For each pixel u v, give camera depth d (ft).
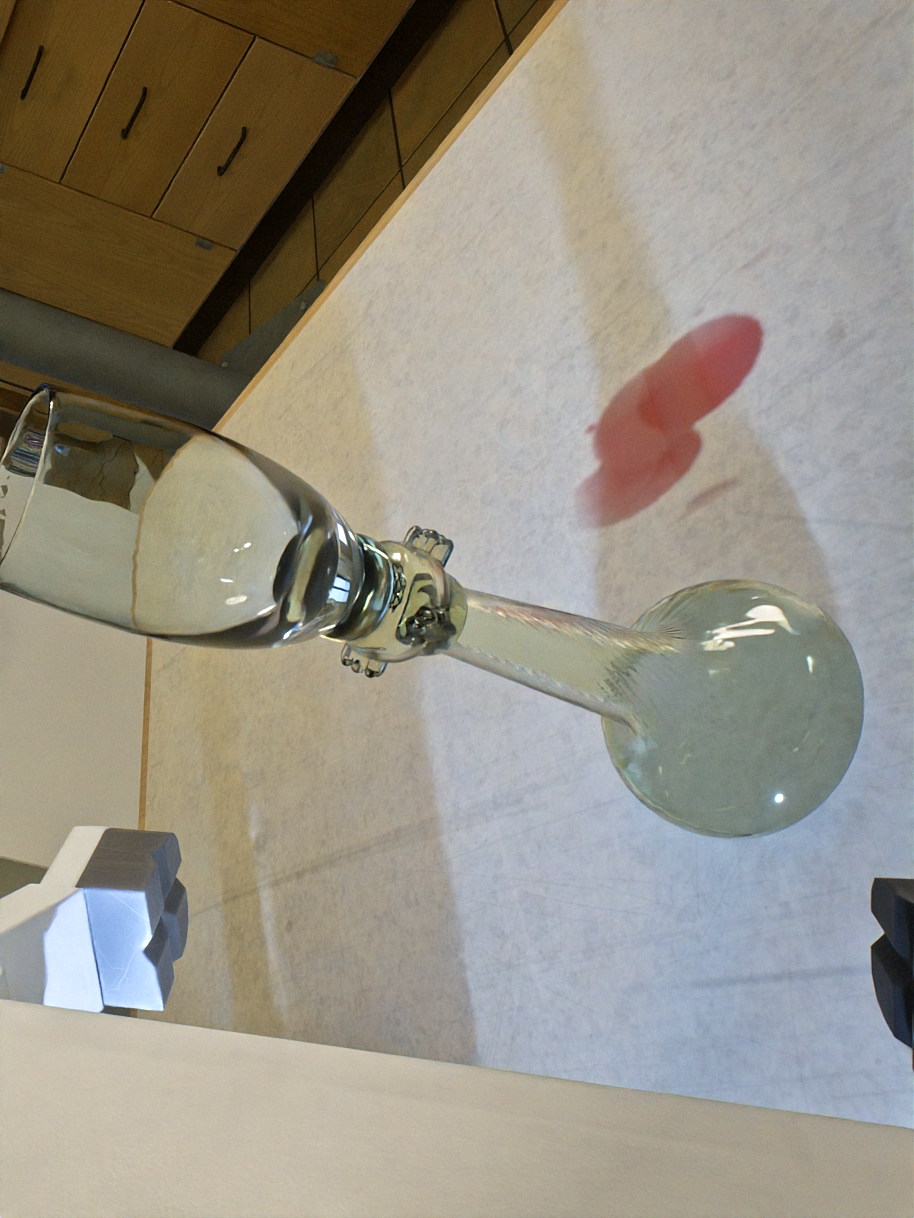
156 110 7.511
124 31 7.055
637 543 0.871
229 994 1.278
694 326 0.882
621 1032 0.749
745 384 0.814
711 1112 0.243
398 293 1.399
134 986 0.430
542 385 1.051
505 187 1.225
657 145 0.994
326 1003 1.088
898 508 0.671
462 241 1.281
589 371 0.991
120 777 3.928
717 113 0.930
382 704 1.152
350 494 1.361
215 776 1.492
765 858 0.686
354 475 1.366
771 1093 0.638
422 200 1.412
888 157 0.753
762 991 0.662
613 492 0.912
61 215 8.409
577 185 1.094
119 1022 0.307
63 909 0.419
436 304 1.296
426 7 6.889
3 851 3.556
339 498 1.386
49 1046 0.299
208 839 1.454
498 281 1.181
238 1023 1.239
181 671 1.727
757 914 0.680
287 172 7.779
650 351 0.922
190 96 7.382
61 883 0.432
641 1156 0.233
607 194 1.043
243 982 1.255
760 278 0.831
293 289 8.031
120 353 7.577
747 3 0.935
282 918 1.216
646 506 0.871
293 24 6.850
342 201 7.632
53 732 3.960
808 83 0.843
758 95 0.890
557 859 0.852
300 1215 0.234
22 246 8.734
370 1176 0.240
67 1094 0.280
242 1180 0.245
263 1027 1.186
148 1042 0.295
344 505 1.367
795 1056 0.632
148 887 0.422
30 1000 0.411
